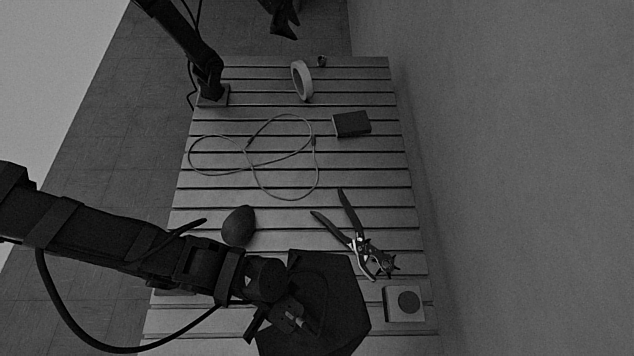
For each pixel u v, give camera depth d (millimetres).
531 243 419
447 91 672
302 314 439
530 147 421
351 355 580
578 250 346
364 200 738
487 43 522
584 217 339
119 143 1726
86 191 1578
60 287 1349
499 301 490
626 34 294
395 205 733
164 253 376
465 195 596
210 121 850
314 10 2352
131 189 1587
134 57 2069
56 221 309
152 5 576
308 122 846
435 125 735
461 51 610
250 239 687
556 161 377
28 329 1268
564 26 365
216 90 840
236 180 760
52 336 1257
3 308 1305
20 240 312
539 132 405
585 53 337
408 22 932
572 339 355
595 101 326
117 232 348
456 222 632
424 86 805
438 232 719
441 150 703
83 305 1315
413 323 609
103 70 2005
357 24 1896
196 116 857
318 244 684
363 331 586
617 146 303
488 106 519
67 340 1250
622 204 298
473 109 566
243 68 952
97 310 1306
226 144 812
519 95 443
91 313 1300
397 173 776
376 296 632
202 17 2290
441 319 704
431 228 760
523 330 435
